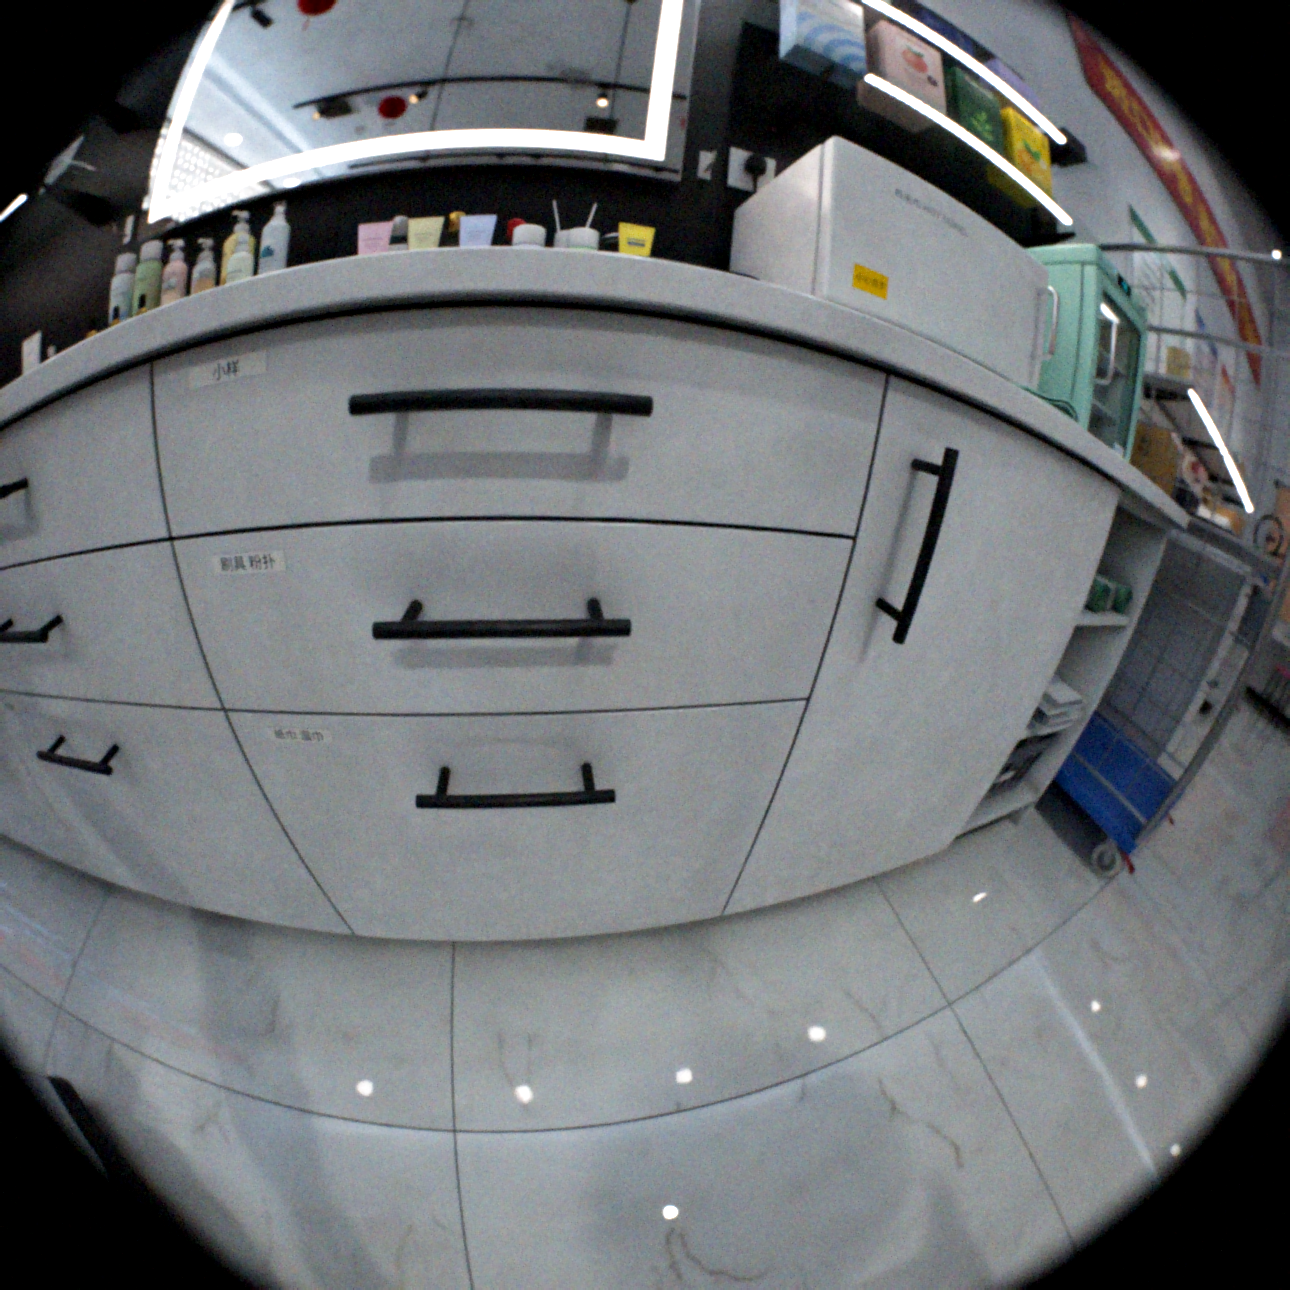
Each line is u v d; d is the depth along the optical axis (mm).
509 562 303
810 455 306
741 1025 526
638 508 303
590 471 284
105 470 184
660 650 360
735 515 318
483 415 254
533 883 481
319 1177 211
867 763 496
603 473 287
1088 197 508
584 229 422
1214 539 491
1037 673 513
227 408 204
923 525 353
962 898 707
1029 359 435
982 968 558
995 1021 457
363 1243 146
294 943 522
